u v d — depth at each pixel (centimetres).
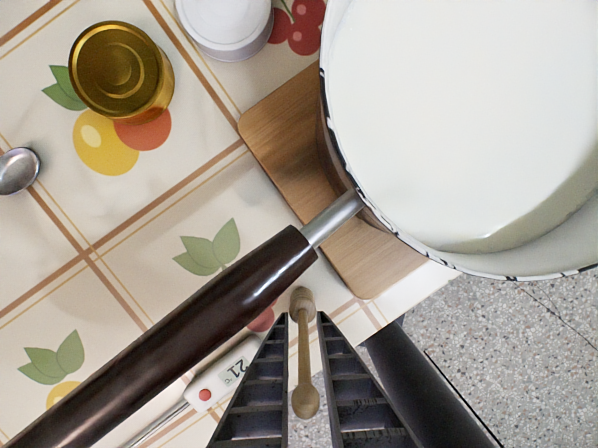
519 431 105.7
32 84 18.8
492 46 12.1
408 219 12.7
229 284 8.4
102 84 17.6
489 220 12.8
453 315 100.6
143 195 19.8
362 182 12.5
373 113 12.2
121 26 17.3
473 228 12.8
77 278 20.1
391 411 11.7
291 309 18.2
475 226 12.8
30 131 19.1
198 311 8.2
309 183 18.3
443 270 21.0
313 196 18.4
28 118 19.0
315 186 18.3
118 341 20.7
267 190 20.0
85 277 20.2
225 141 19.6
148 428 21.4
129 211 19.8
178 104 19.3
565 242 11.6
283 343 15.6
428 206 12.7
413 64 12.1
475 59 12.1
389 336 61.4
